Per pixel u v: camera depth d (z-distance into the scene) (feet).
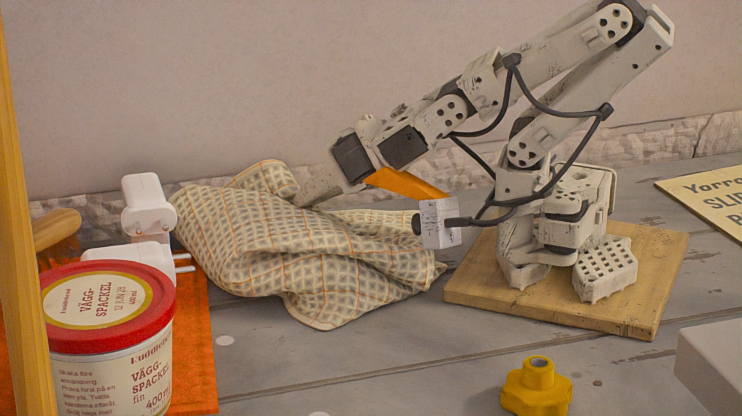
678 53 3.960
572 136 3.984
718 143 4.162
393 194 3.881
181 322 3.207
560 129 3.032
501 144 3.925
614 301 3.233
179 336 3.149
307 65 3.614
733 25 3.975
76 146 3.516
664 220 3.726
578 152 2.970
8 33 3.330
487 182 3.976
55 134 3.484
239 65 3.555
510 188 3.149
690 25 3.929
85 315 2.710
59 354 2.644
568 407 2.904
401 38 3.664
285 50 3.576
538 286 3.301
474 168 3.937
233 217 3.316
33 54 3.373
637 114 4.012
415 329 3.201
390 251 3.175
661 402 2.920
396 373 3.028
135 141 3.560
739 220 3.696
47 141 3.486
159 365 2.764
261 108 3.629
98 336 2.625
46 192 3.547
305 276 3.182
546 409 2.838
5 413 2.866
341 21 3.588
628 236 3.544
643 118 4.025
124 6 3.390
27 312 2.397
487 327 3.208
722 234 3.648
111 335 2.629
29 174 3.511
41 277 2.843
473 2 3.682
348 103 3.703
